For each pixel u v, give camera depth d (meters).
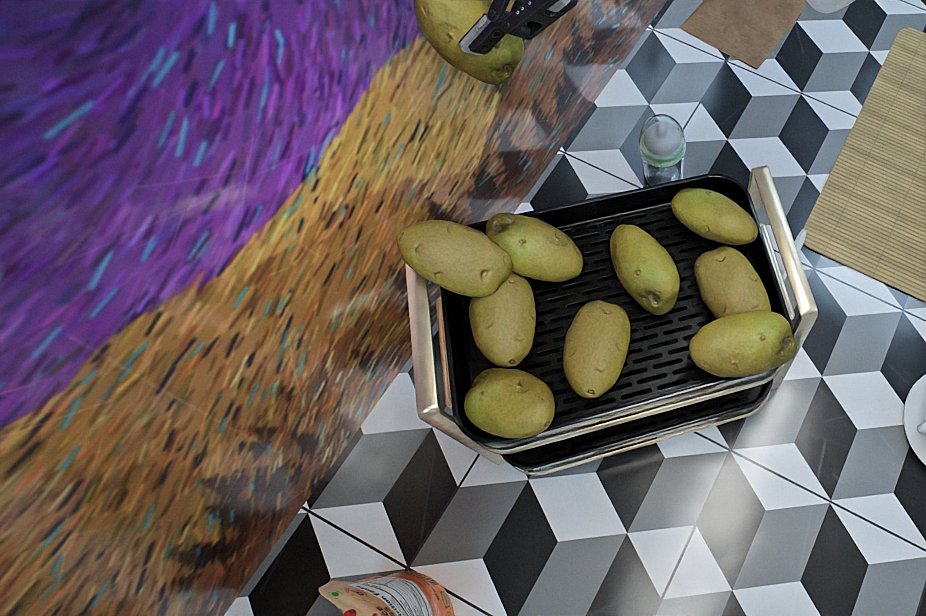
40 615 0.588
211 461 0.701
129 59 0.463
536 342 0.756
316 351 0.783
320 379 0.812
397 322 0.916
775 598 0.886
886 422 0.997
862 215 1.141
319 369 0.802
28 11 0.401
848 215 1.139
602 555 0.893
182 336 0.601
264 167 0.605
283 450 0.804
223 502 0.745
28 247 0.455
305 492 0.885
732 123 1.208
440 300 0.791
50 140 0.440
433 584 0.840
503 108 0.935
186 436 0.655
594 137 1.174
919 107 1.250
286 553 0.868
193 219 0.561
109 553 0.629
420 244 0.678
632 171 1.150
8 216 0.436
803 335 0.778
